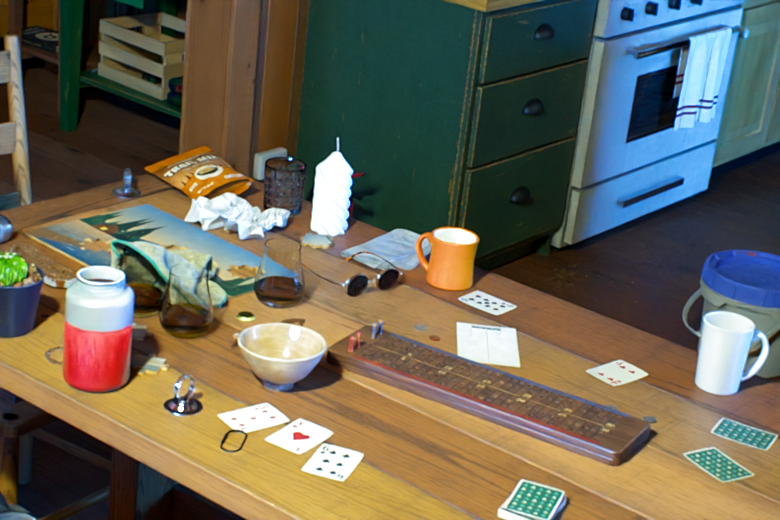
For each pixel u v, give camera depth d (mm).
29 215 2990
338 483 2206
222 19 4606
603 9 4906
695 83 5350
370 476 2233
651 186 5488
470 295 2862
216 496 2201
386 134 4758
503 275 5020
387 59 4693
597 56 4960
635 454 2379
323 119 4898
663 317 4849
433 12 4553
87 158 5598
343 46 4785
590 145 5069
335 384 2484
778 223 5753
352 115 4823
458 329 2722
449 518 2153
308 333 2482
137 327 2584
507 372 2590
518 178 4842
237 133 4736
